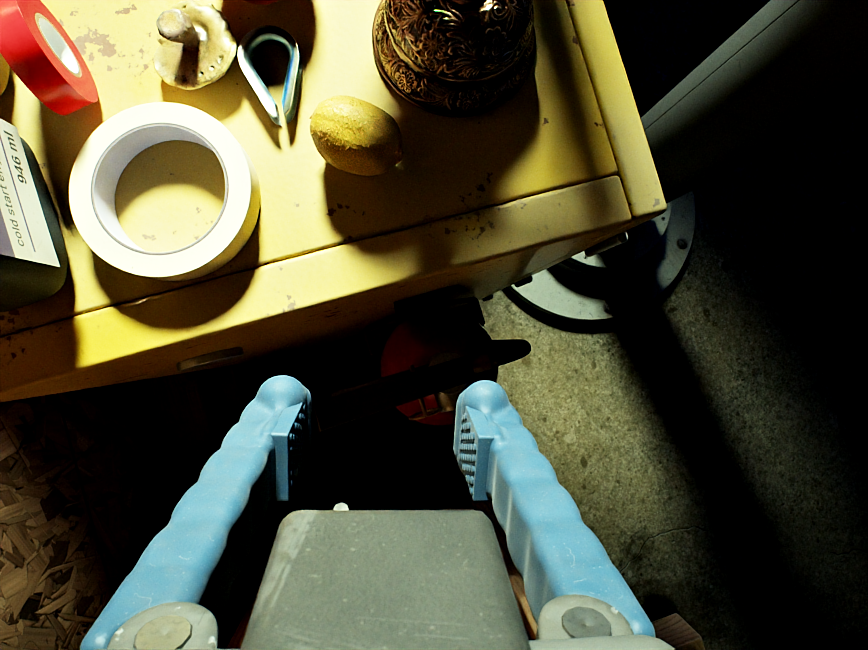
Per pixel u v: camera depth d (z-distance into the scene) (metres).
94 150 0.306
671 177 0.814
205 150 0.337
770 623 1.314
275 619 0.058
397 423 1.247
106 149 0.307
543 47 0.363
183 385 0.908
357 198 0.345
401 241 0.346
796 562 1.329
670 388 1.317
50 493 0.589
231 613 0.896
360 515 0.078
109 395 0.770
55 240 0.306
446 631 0.058
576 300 1.256
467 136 0.354
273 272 0.337
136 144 0.323
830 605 1.333
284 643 0.055
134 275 0.328
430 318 0.558
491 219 0.353
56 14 0.331
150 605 0.100
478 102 0.344
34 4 0.288
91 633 0.092
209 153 0.337
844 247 1.386
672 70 1.362
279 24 0.345
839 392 1.364
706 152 0.709
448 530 0.076
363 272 0.343
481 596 0.064
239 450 0.163
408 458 1.245
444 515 0.080
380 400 0.429
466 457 0.197
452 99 0.339
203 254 0.310
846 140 1.404
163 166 0.333
